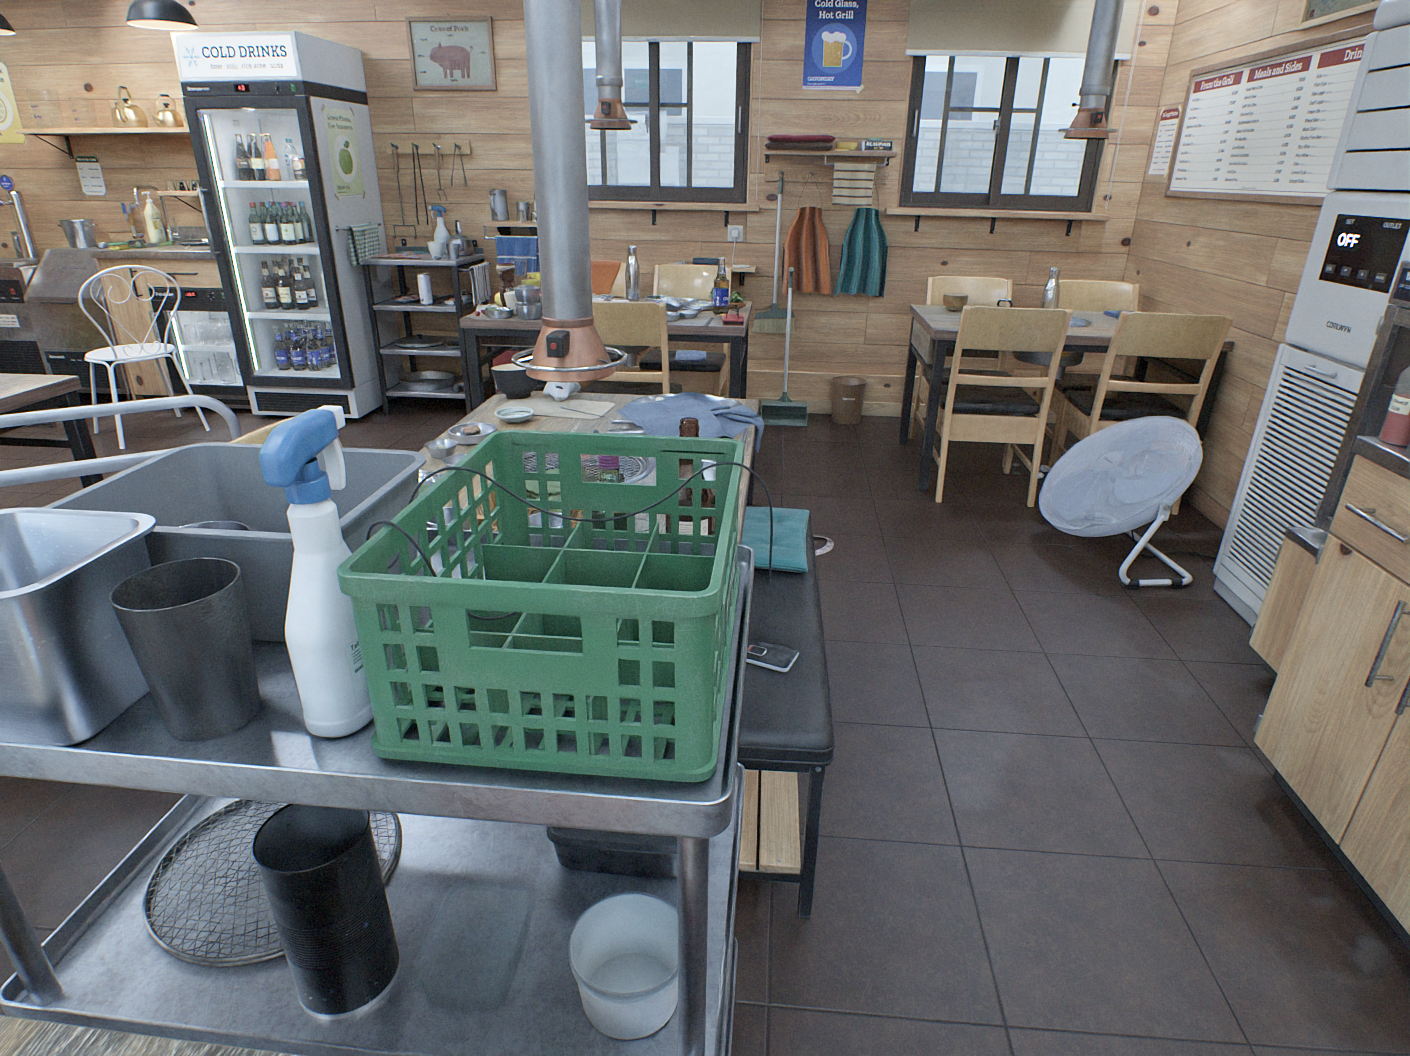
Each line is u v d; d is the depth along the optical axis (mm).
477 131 4334
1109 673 2291
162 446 4022
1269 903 1555
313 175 3888
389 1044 755
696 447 872
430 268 4658
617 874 948
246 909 879
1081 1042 1298
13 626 586
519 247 4358
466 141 4341
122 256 4224
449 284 4685
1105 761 1941
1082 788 1853
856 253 4352
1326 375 2181
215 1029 737
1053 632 2496
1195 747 1992
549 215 1464
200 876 930
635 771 612
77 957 828
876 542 3092
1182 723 2081
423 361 4890
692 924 643
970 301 4051
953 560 2957
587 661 579
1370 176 2073
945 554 3003
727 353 4373
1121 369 4052
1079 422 3488
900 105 4105
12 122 4517
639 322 3091
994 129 4170
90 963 822
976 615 2587
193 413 4573
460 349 4389
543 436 883
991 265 4379
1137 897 1568
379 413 4619
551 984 816
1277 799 1823
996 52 3946
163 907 877
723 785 619
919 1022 1329
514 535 933
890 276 4450
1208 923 1512
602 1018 753
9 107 4484
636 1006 737
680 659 571
